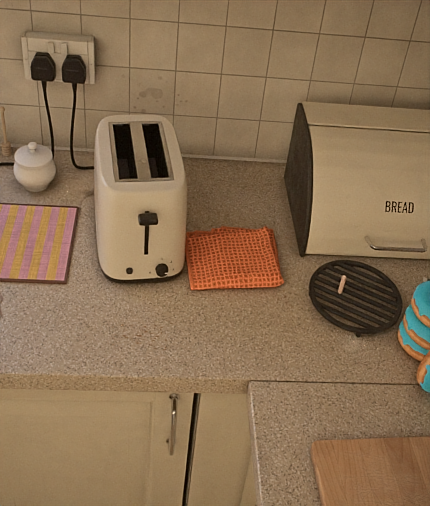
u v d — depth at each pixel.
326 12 1.329
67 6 1.295
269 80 1.417
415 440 1.004
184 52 1.367
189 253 1.274
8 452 1.246
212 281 1.213
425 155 1.309
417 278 1.300
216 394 1.164
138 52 1.362
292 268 1.285
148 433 1.241
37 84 1.396
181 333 1.136
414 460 0.978
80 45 1.310
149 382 1.071
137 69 1.386
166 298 1.193
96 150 1.189
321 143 1.295
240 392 1.099
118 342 1.108
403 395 1.087
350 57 1.393
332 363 1.121
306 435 1.012
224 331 1.149
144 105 1.439
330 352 1.139
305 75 1.413
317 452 0.972
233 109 1.456
